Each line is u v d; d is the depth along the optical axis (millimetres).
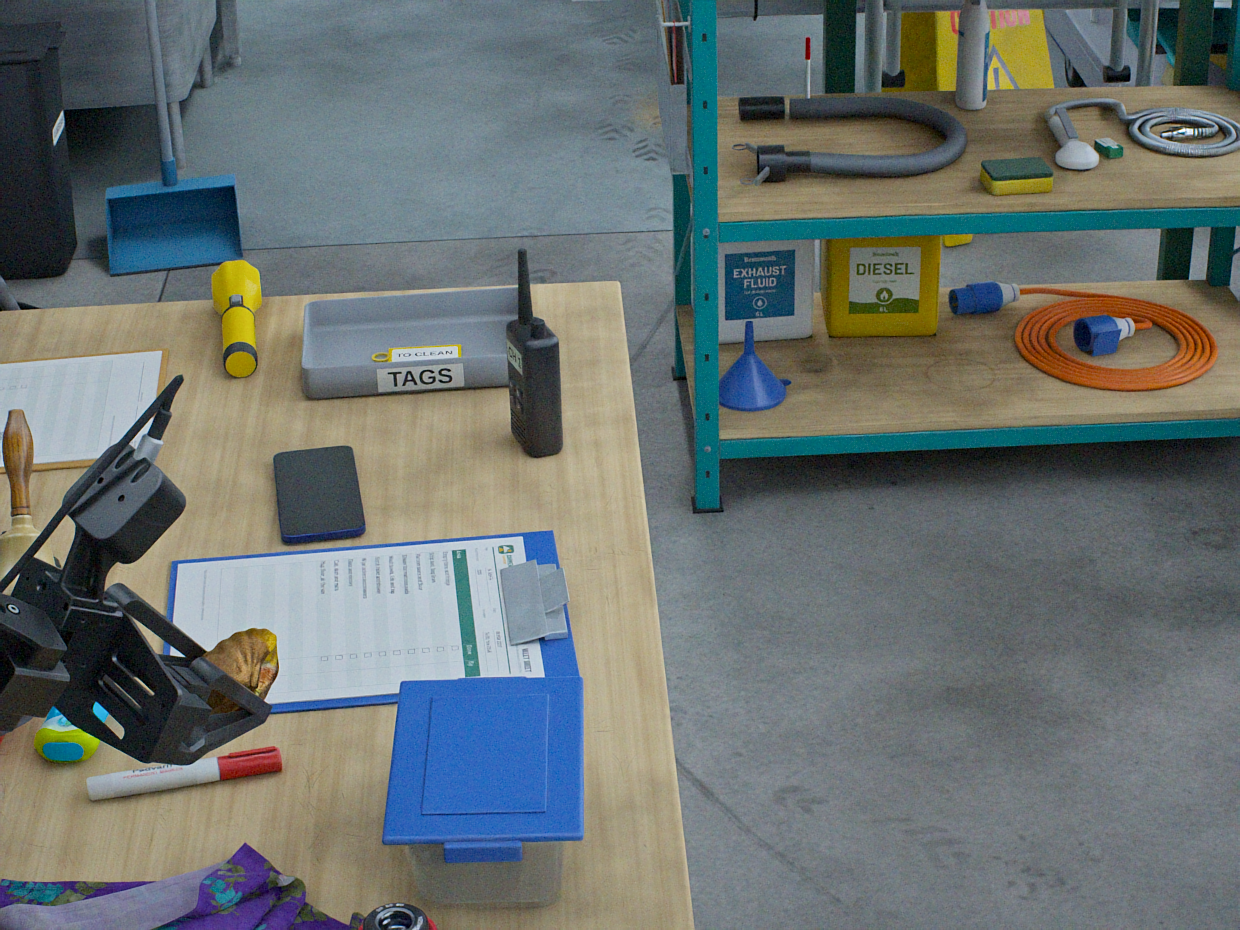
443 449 2005
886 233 3238
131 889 1483
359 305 2207
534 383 1946
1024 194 3245
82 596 1089
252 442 2025
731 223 3219
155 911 1436
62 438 2033
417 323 2220
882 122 3506
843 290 3598
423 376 2089
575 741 1497
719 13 3696
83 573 1095
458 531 1882
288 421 2058
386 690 1677
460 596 1788
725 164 3364
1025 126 3484
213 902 1429
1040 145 3413
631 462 1977
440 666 1704
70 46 4558
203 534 1887
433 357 2151
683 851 1514
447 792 1450
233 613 1773
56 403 2093
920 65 4397
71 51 4564
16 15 4513
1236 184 3271
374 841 1529
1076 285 3810
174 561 1845
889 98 3510
